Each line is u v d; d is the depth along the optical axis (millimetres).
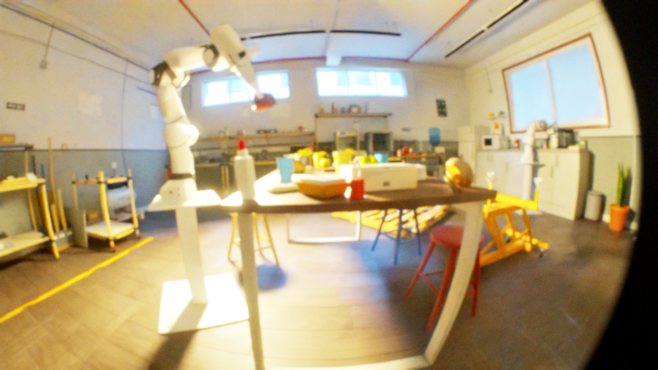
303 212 464
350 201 452
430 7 1781
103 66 2254
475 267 632
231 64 651
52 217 1546
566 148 925
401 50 3173
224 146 4445
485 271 877
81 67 1876
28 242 994
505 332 387
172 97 960
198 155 4528
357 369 534
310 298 1091
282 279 1326
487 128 2826
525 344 255
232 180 4476
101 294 963
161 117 3831
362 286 1136
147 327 786
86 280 1067
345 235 2030
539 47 1136
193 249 1008
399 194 479
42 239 1121
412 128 3759
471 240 420
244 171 516
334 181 495
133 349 619
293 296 1125
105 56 2251
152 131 3567
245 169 515
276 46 3415
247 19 2538
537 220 1174
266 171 4340
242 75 604
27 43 1020
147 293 1083
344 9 2071
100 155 2373
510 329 381
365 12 2244
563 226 782
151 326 800
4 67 832
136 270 1349
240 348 728
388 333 706
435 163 3057
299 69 4059
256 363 557
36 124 1362
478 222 407
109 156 2545
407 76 3672
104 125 2424
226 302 1060
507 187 2082
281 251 1781
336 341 731
